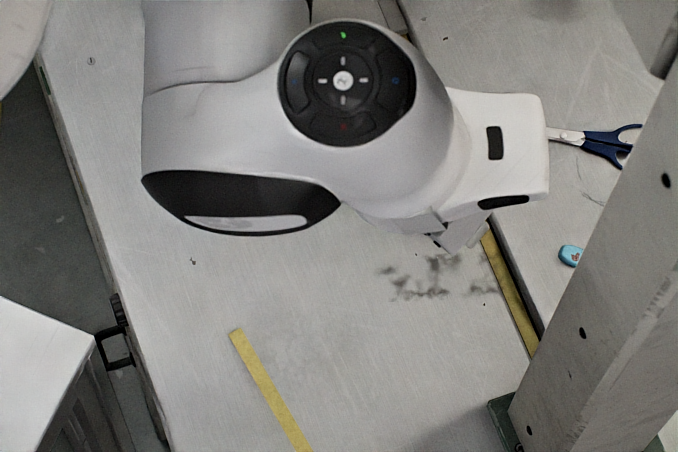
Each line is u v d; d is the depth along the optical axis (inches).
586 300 38.53
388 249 53.05
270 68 33.08
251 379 51.20
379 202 36.01
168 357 51.40
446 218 37.72
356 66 32.42
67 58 55.42
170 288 52.30
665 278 32.74
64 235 84.97
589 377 40.39
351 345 51.73
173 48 34.90
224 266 52.65
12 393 49.41
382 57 32.43
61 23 55.94
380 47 32.51
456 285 52.63
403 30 56.42
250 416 50.74
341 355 51.60
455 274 52.77
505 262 53.58
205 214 34.62
